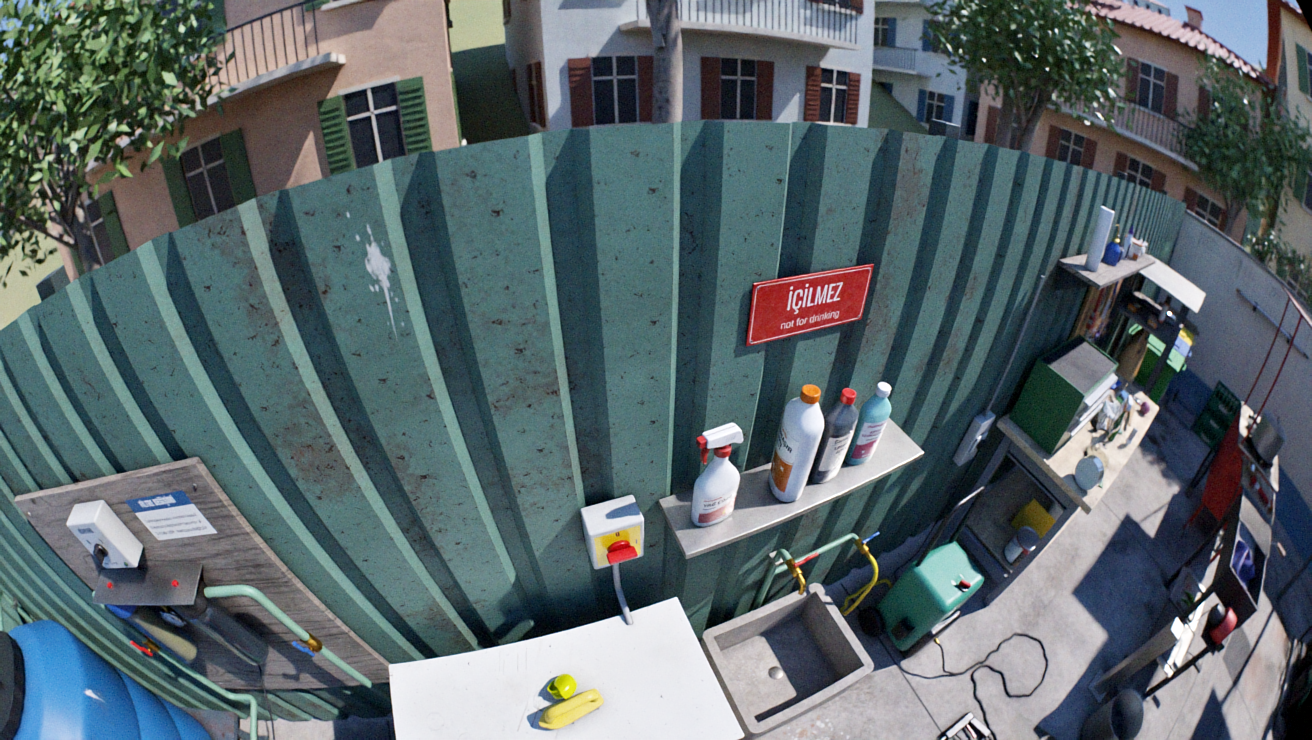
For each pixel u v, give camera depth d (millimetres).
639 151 602
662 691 941
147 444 545
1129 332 2154
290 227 511
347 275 560
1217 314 1885
